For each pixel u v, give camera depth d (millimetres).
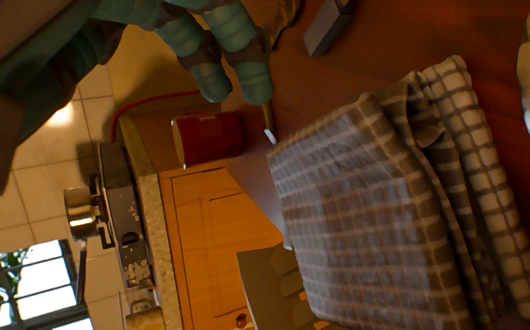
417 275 197
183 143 560
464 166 204
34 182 1306
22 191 1301
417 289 199
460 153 206
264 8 444
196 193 930
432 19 233
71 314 1714
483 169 197
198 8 117
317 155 247
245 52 131
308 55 374
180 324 1008
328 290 274
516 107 196
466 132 202
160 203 870
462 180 193
